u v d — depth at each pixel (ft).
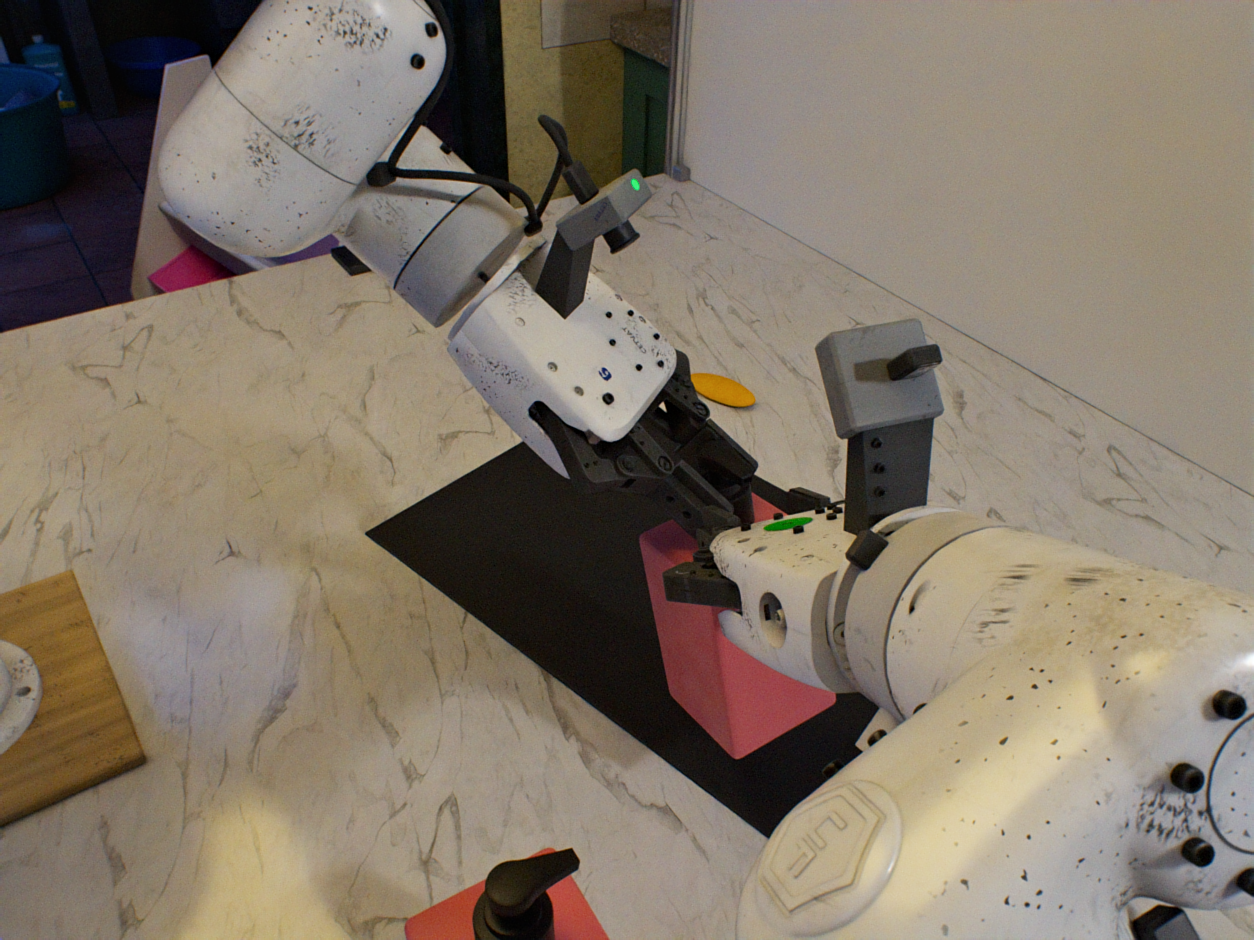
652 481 1.741
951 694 0.834
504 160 5.616
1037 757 0.729
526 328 1.664
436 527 2.784
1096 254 3.187
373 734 2.252
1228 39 2.665
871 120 3.749
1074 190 3.174
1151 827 0.713
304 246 1.549
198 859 2.004
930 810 0.738
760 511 1.918
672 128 4.642
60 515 2.778
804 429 3.224
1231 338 2.928
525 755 2.223
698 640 1.867
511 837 2.066
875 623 1.042
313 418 3.174
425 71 1.429
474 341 1.673
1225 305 2.910
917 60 3.491
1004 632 0.857
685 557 1.837
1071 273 3.283
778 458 3.100
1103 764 0.713
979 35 3.262
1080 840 0.699
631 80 5.687
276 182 1.416
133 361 3.389
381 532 2.760
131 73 12.408
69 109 12.089
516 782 2.168
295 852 2.023
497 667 2.415
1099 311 3.247
